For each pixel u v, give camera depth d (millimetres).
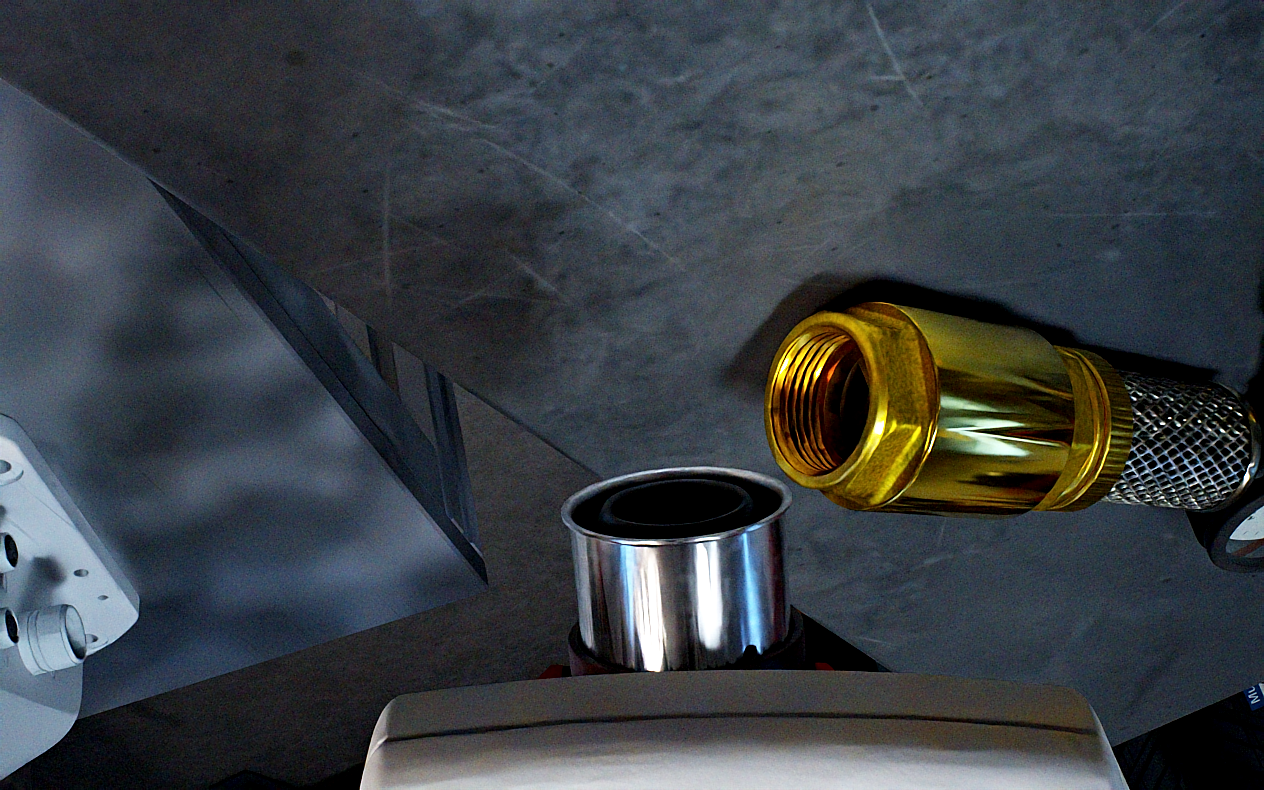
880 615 540
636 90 326
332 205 335
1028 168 369
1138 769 1873
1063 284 409
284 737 2568
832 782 133
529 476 2100
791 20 319
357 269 352
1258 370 462
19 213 501
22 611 616
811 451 390
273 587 710
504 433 2012
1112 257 403
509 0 301
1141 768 1872
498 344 383
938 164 362
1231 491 442
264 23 293
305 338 603
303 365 593
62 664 608
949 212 377
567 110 327
